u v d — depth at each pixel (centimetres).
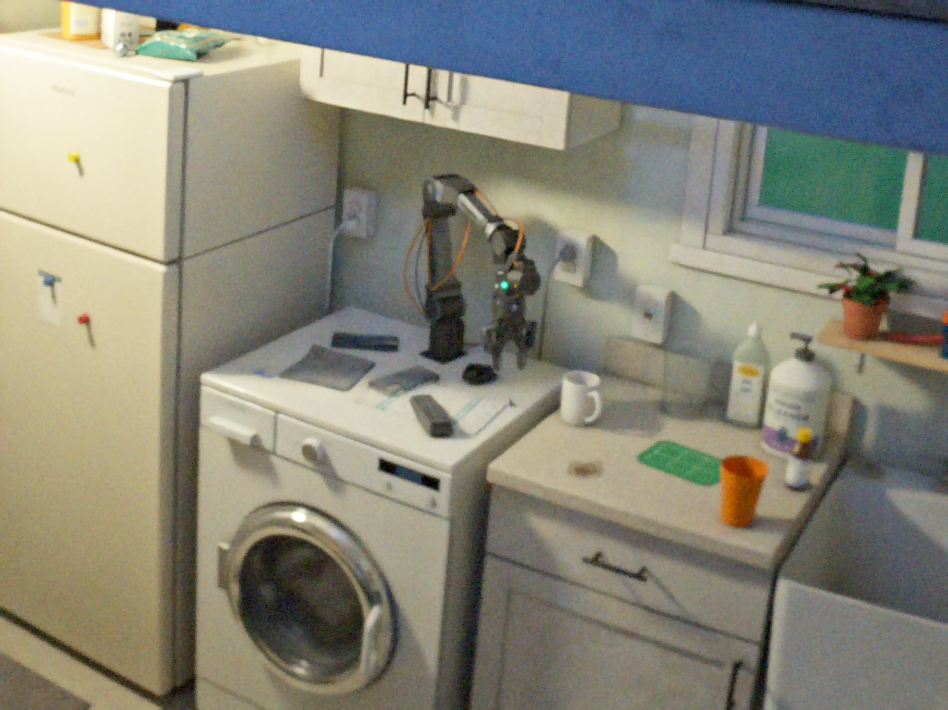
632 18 39.5
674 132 287.9
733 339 283.7
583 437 264.0
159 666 289.0
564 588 245.0
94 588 298.1
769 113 37.4
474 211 285.1
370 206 328.5
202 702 289.6
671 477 247.8
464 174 317.3
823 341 260.6
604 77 40.1
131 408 285.0
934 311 258.0
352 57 295.2
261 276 307.2
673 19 38.8
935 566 249.5
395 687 258.5
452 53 42.9
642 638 237.6
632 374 295.0
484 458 258.5
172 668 293.0
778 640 220.8
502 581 252.4
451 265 299.8
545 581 247.2
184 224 280.4
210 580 283.8
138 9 50.2
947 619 247.8
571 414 269.2
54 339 296.8
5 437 310.2
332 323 316.2
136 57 295.2
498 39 41.9
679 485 244.5
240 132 293.5
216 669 285.7
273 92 302.7
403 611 255.8
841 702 215.1
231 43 323.8
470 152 316.0
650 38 39.2
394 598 256.9
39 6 327.2
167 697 296.0
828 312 271.9
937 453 260.8
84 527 297.6
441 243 299.4
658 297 287.2
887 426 266.3
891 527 254.5
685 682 233.3
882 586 255.2
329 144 326.0
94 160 284.5
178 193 276.9
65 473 299.3
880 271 264.6
